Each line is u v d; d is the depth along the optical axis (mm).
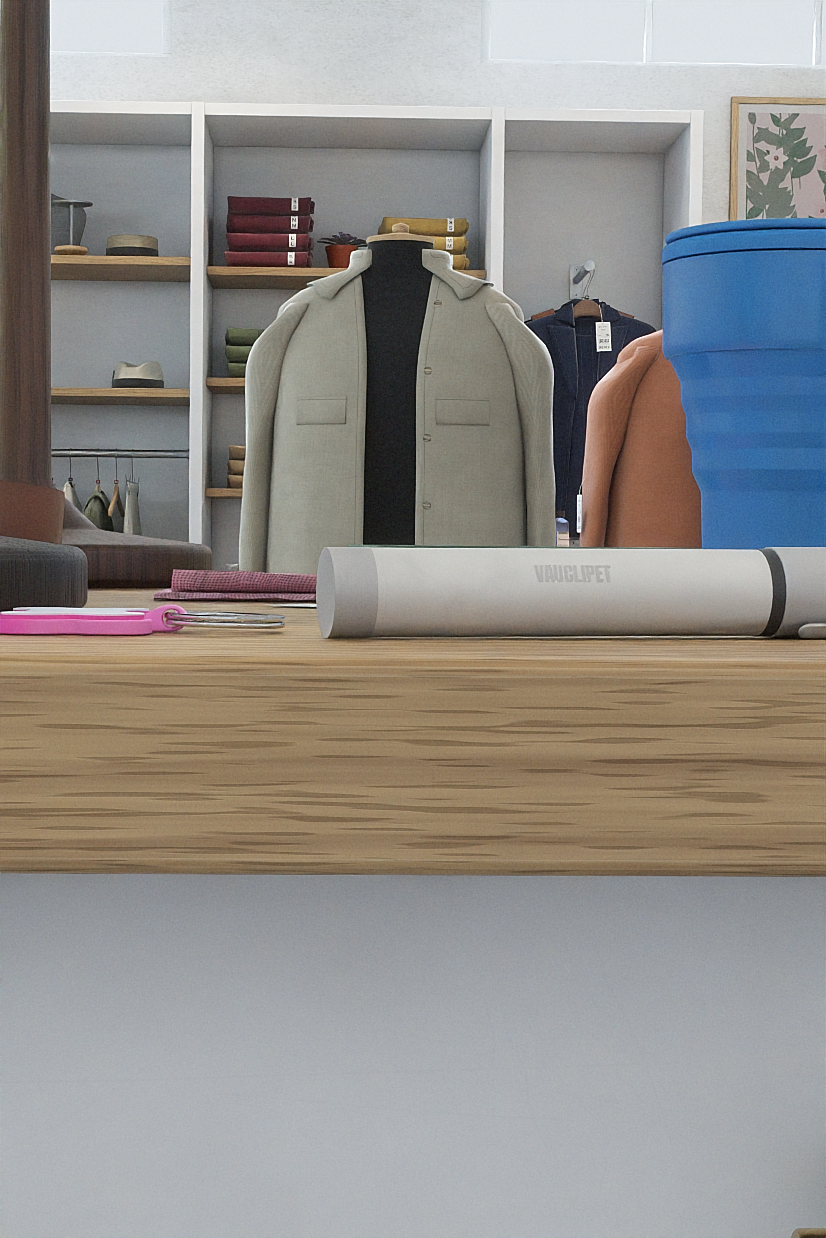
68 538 837
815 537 775
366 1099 386
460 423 4029
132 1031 384
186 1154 386
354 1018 386
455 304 4078
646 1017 388
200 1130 386
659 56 7427
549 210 7257
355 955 385
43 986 384
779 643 414
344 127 6857
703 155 7288
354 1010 386
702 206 7294
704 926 387
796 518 773
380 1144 387
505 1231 388
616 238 7268
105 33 7357
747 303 761
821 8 7415
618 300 7276
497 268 6718
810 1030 389
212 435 7243
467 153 7241
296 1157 386
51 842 348
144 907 384
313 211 6983
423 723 349
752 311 760
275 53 7226
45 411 881
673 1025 388
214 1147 386
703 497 799
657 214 7271
